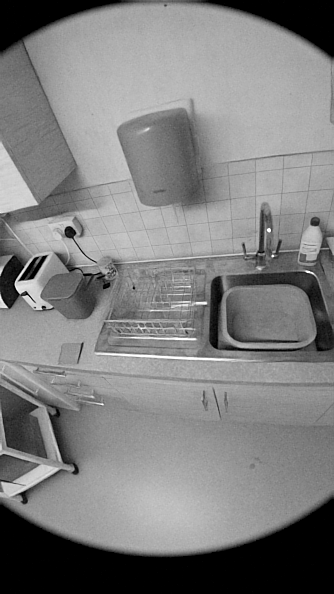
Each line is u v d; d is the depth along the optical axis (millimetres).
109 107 793
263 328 1044
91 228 1202
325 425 1169
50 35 629
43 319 1189
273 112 720
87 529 1174
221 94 712
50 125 813
